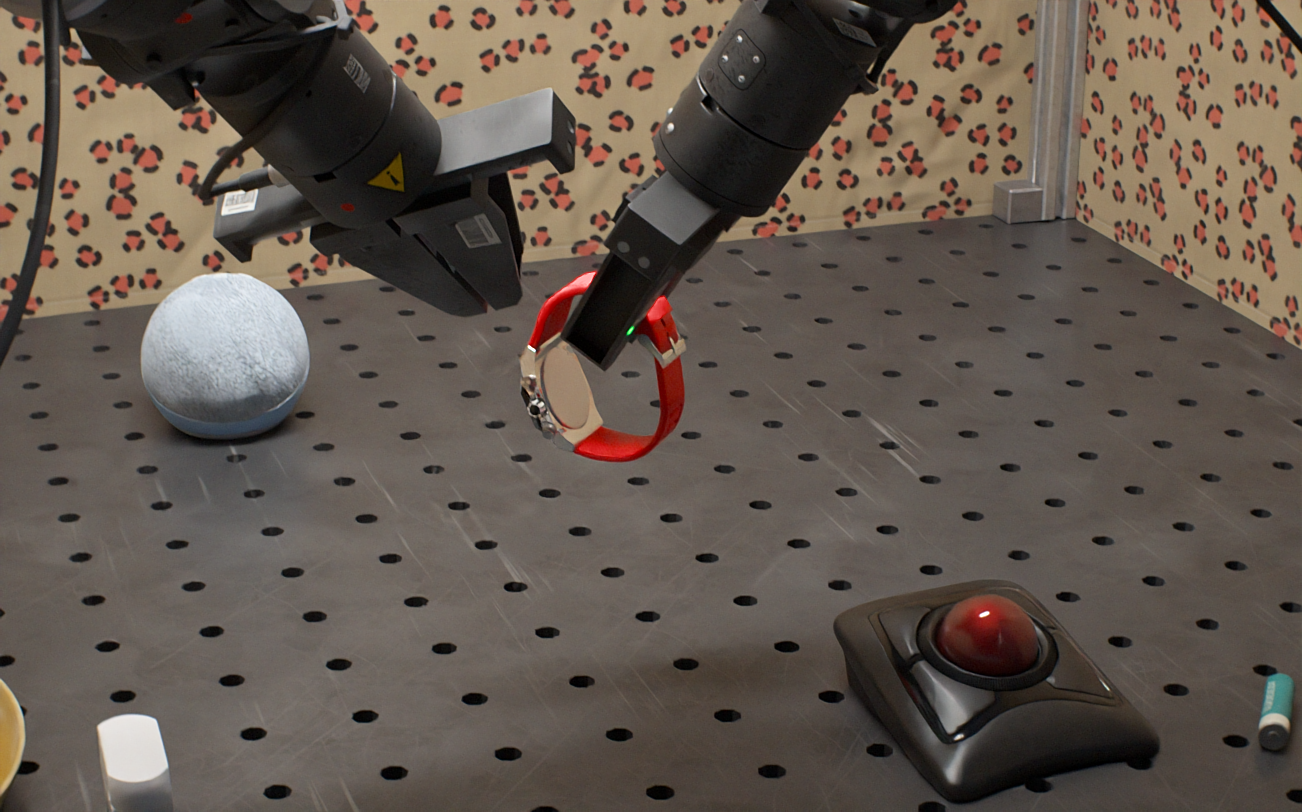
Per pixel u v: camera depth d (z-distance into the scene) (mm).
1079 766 975
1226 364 1439
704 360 1433
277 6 742
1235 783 960
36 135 1455
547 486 1250
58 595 1116
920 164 1697
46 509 1212
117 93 1465
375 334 1472
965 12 1664
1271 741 982
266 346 1281
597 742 993
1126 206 1655
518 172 1586
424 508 1221
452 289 916
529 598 1123
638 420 1340
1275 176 1470
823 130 920
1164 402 1376
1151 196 1621
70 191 1477
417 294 920
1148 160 1618
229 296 1285
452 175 847
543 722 1009
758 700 1030
